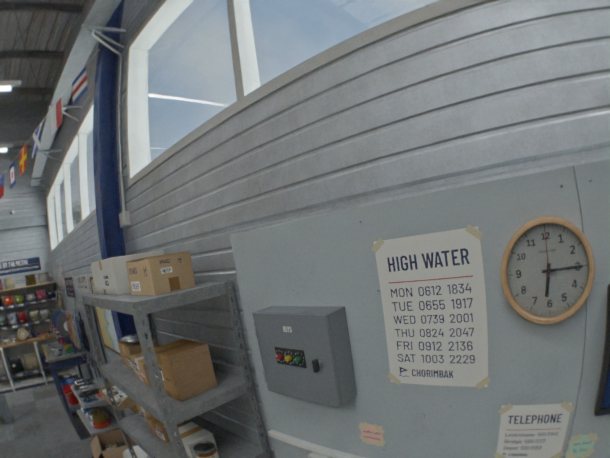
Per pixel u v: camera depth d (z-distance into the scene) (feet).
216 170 4.664
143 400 4.026
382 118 2.962
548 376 2.060
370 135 3.072
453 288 2.626
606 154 1.694
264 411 4.554
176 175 5.412
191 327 5.599
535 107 2.041
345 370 3.264
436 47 2.510
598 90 1.624
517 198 2.208
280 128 3.790
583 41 1.601
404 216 2.874
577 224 1.889
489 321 2.429
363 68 3.011
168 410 3.564
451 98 2.507
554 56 1.823
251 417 4.794
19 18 10.312
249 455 4.426
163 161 5.694
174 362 4.014
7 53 12.080
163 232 5.902
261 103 3.958
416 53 2.641
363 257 3.189
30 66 13.944
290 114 3.673
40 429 9.602
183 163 5.233
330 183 3.425
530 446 2.101
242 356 4.537
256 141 4.067
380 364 3.158
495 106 2.267
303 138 3.589
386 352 3.105
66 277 14.595
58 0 10.954
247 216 4.299
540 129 2.047
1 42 10.981
